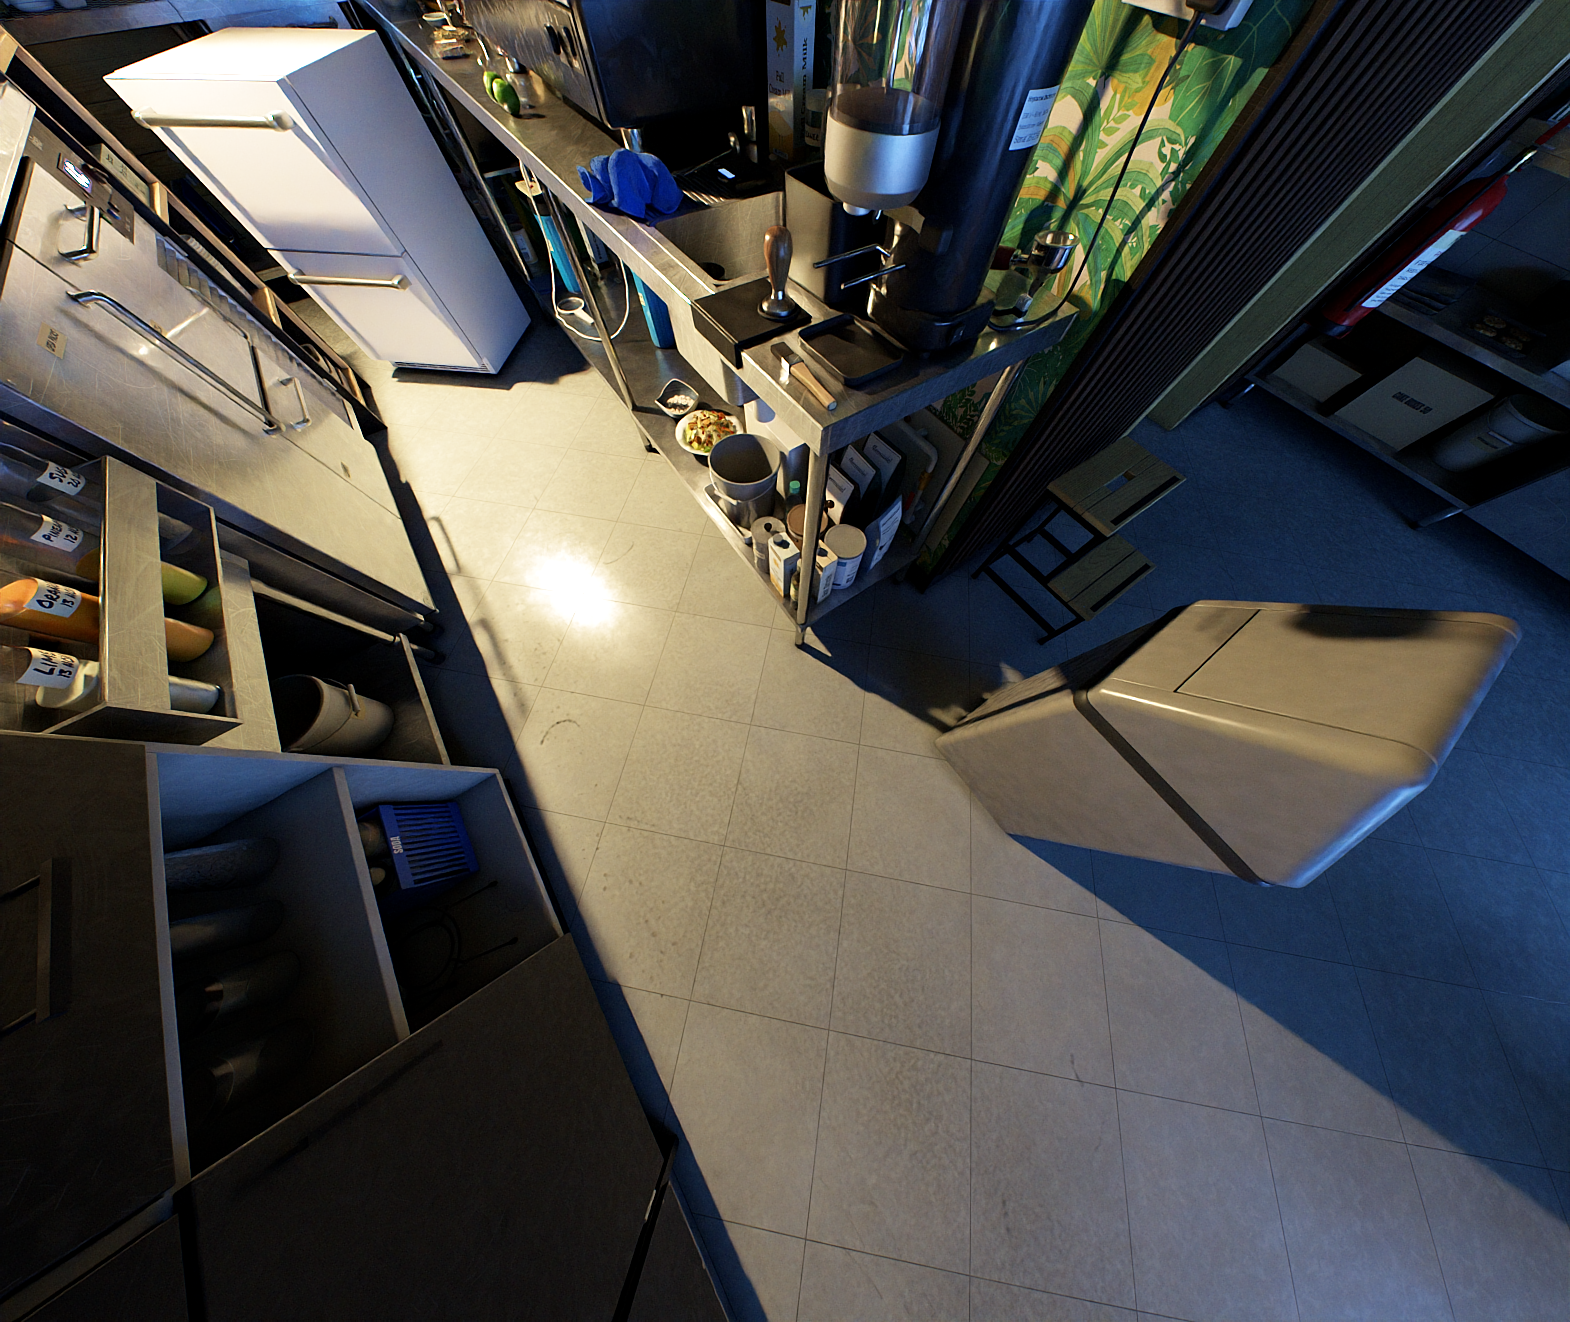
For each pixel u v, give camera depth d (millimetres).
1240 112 391
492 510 1467
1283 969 963
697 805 1079
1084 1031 906
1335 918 1010
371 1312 343
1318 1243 776
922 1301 737
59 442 551
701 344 717
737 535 1214
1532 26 812
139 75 972
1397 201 1054
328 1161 373
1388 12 358
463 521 1444
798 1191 792
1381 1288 752
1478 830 1107
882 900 1001
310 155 1085
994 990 933
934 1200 792
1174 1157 825
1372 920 1010
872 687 1229
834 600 1130
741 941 959
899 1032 898
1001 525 1215
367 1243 364
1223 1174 815
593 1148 623
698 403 1454
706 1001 911
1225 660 492
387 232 1257
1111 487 1606
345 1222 360
